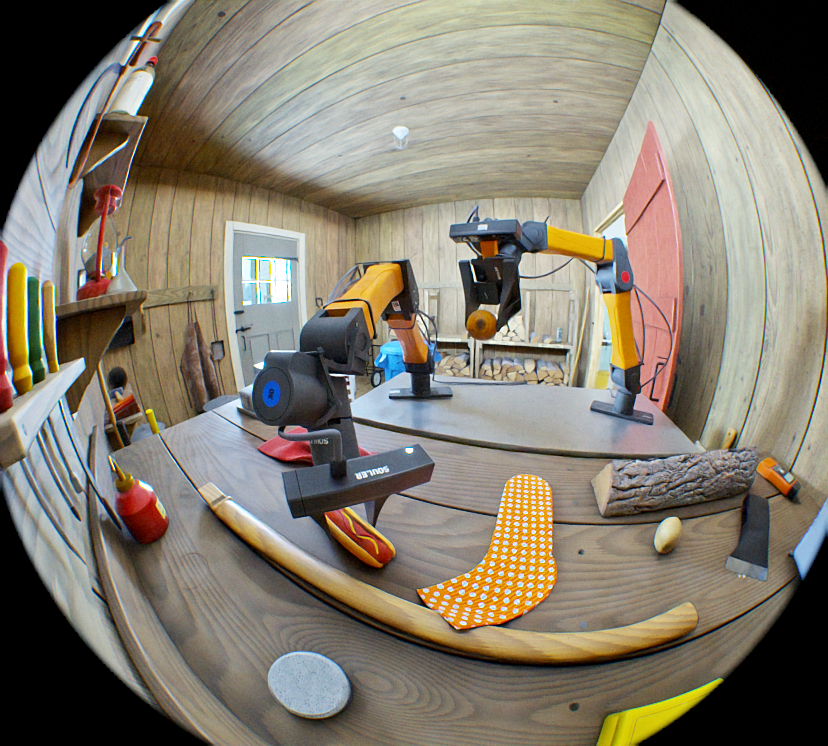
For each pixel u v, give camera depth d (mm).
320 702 51
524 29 365
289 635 123
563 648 94
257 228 2062
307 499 146
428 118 1278
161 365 1332
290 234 2502
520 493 350
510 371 2904
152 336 1236
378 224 3511
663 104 347
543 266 2824
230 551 207
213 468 371
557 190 2290
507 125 1281
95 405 346
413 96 1024
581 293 2713
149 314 1187
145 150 569
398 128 1384
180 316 1474
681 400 757
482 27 410
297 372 209
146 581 90
